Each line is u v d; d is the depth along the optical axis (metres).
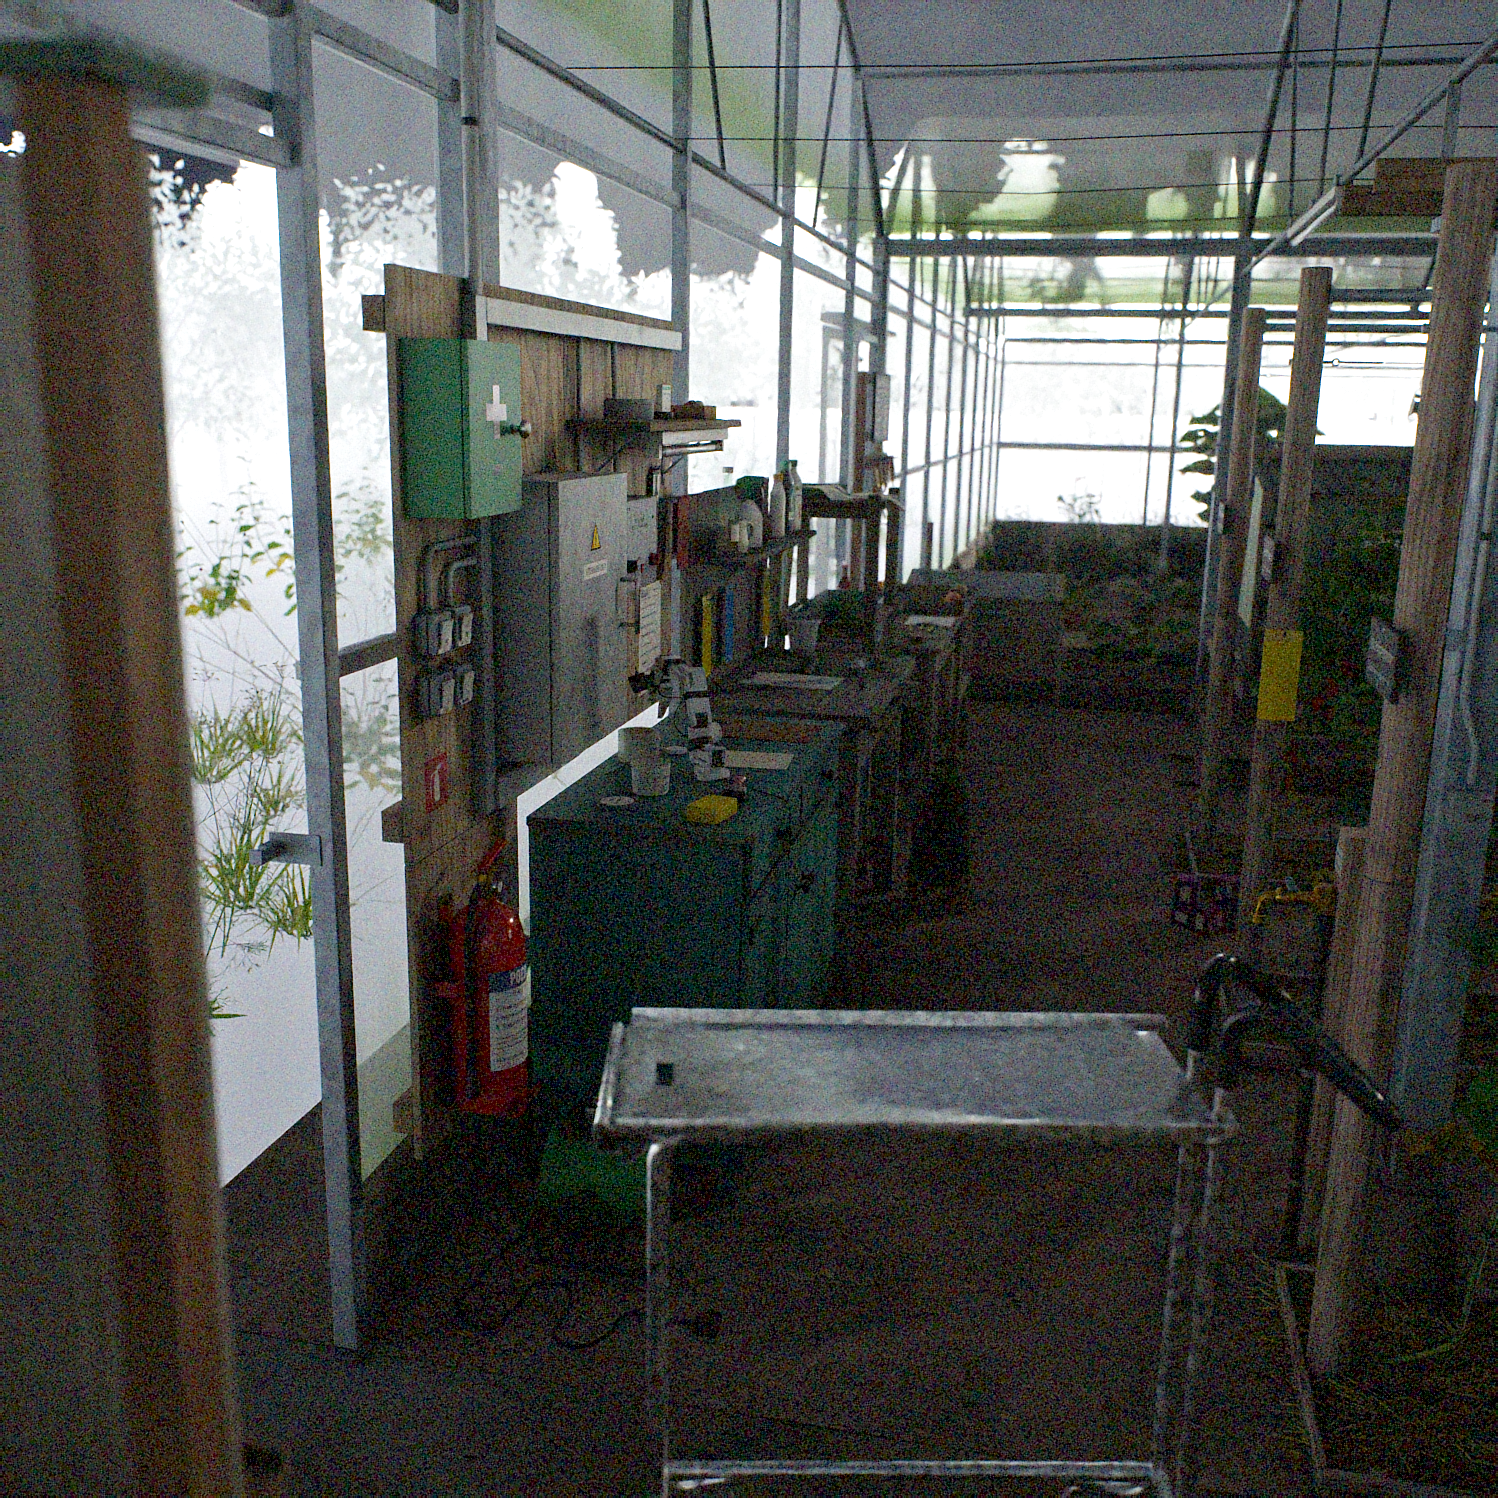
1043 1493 2.503
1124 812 6.745
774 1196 3.419
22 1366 1.069
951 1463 2.166
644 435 3.450
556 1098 3.409
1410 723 2.451
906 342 10.132
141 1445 1.002
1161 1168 3.582
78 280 0.826
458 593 2.849
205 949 0.973
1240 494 5.590
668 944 3.263
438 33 2.917
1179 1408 2.720
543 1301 3.004
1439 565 2.390
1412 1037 2.935
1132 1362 2.850
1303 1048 1.823
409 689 2.669
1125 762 7.701
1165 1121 1.853
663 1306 1.963
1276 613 4.109
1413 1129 2.974
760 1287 3.067
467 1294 3.017
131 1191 0.957
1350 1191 2.646
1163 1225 3.330
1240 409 5.530
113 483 0.850
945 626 6.725
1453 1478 2.485
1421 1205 2.980
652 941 3.270
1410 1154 2.756
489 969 2.818
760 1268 3.134
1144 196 8.004
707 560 4.369
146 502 0.879
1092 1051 2.050
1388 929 2.531
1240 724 8.693
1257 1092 3.992
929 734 6.258
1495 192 2.266
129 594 0.870
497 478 2.677
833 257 28.001
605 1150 1.822
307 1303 2.983
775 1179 3.495
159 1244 0.961
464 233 2.753
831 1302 3.022
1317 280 3.900
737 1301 3.018
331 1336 2.880
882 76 7.304
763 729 4.153
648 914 3.258
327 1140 2.751
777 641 5.597
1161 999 4.611
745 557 4.423
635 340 3.723
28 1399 1.075
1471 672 2.749
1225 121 10.169
